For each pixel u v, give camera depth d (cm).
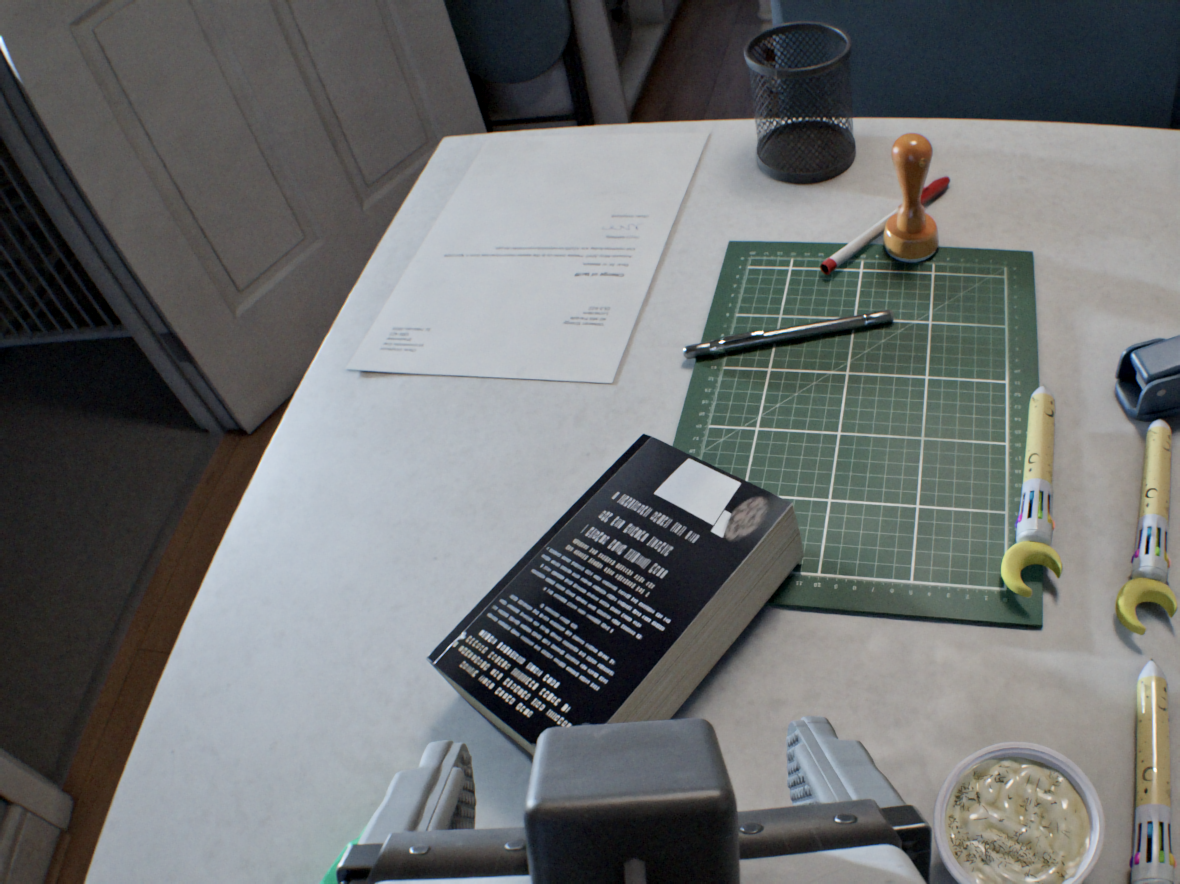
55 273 173.1
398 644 52.2
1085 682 46.1
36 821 119.5
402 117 166.9
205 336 152.3
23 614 152.6
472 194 77.0
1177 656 46.2
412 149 172.5
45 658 146.0
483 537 55.8
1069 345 59.2
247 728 50.1
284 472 61.1
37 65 104.9
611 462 58.0
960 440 55.4
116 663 143.6
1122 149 71.0
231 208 145.8
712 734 16.1
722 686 48.5
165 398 181.0
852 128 76.0
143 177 129.2
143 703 138.4
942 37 80.3
